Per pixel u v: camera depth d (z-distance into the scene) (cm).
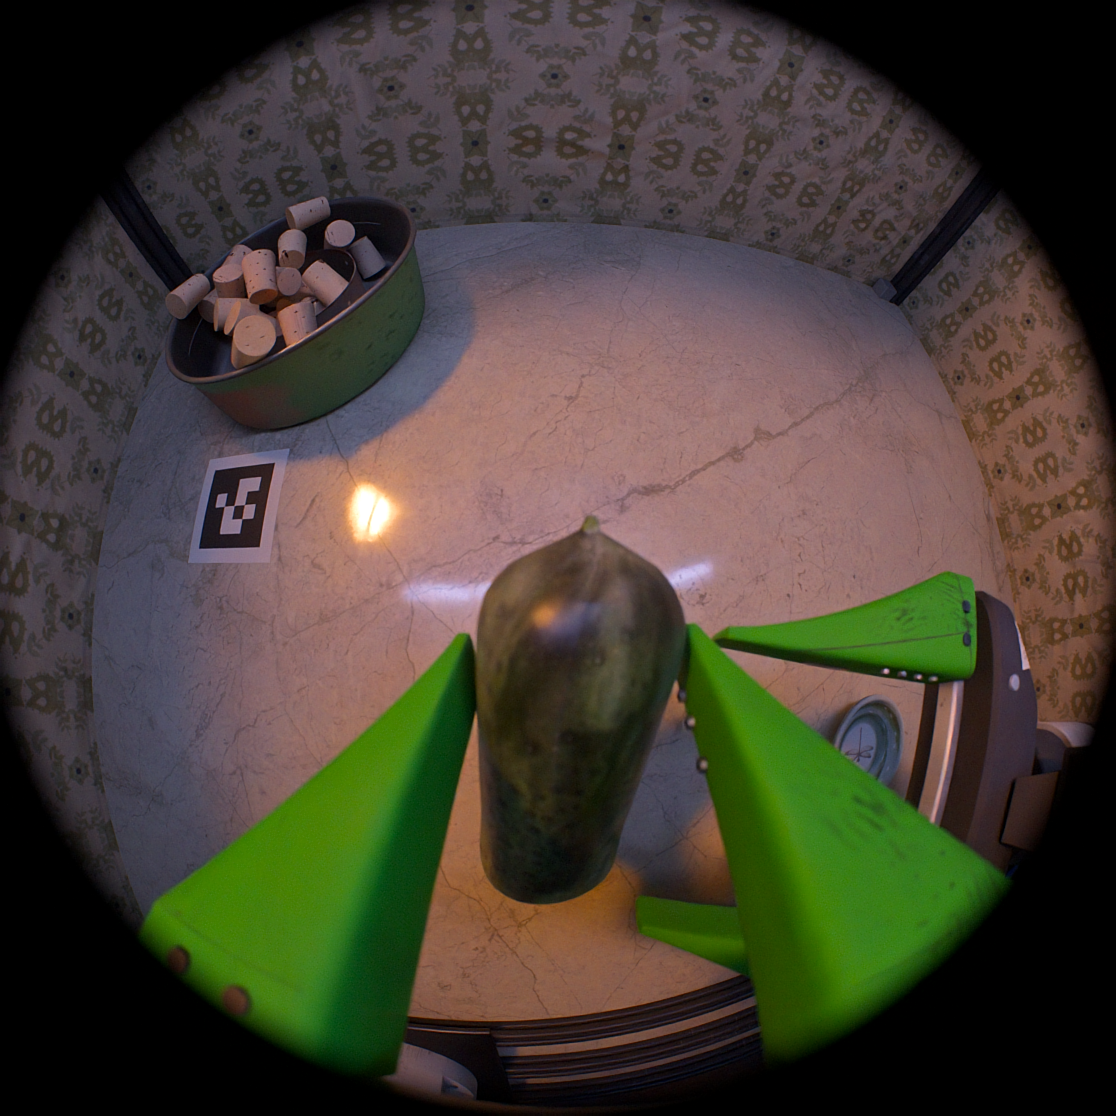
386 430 28.3
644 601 7.4
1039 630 23.8
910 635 8.5
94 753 17.1
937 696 9.4
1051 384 18.8
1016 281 18.5
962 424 35.8
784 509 28.8
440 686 7.7
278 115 16.3
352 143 22.8
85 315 16.2
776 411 31.5
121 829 15.7
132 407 26.9
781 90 17.1
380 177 27.9
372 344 25.7
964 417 35.2
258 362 19.6
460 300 32.6
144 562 23.6
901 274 37.0
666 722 23.9
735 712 6.2
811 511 28.9
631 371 31.3
